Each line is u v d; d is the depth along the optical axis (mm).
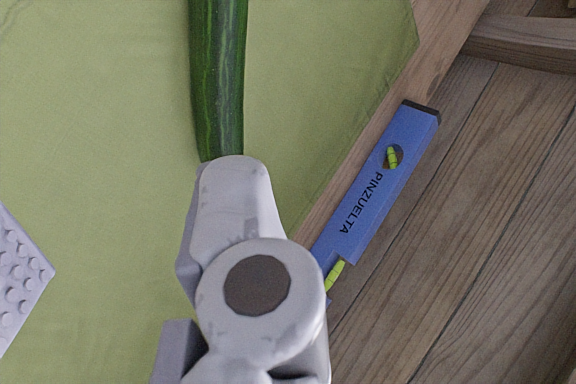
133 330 274
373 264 453
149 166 224
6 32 144
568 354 296
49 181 184
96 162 199
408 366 375
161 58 199
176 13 192
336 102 321
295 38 257
